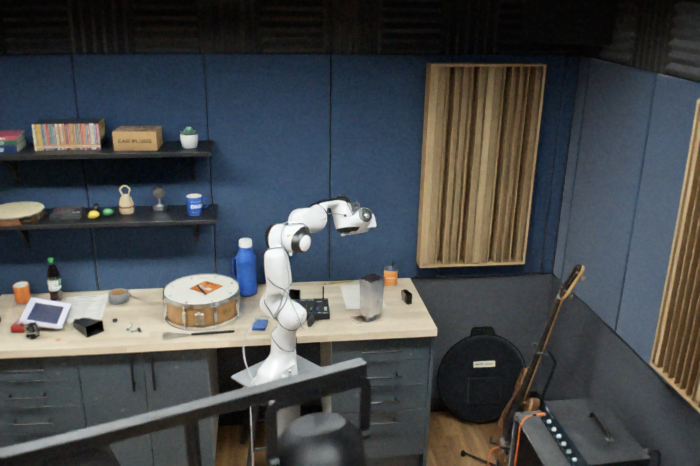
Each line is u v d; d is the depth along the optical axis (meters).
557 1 3.330
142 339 3.169
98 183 3.471
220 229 3.639
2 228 3.221
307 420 1.431
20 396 3.181
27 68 3.239
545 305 4.065
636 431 3.127
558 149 3.736
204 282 3.444
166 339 3.159
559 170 3.779
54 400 3.211
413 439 3.558
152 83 3.340
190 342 3.156
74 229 3.536
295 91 3.443
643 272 3.040
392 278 3.730
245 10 3.283
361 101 3.504
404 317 3.412
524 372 3.514
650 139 2.949
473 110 3.559
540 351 3.342
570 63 3.580
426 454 3.602
